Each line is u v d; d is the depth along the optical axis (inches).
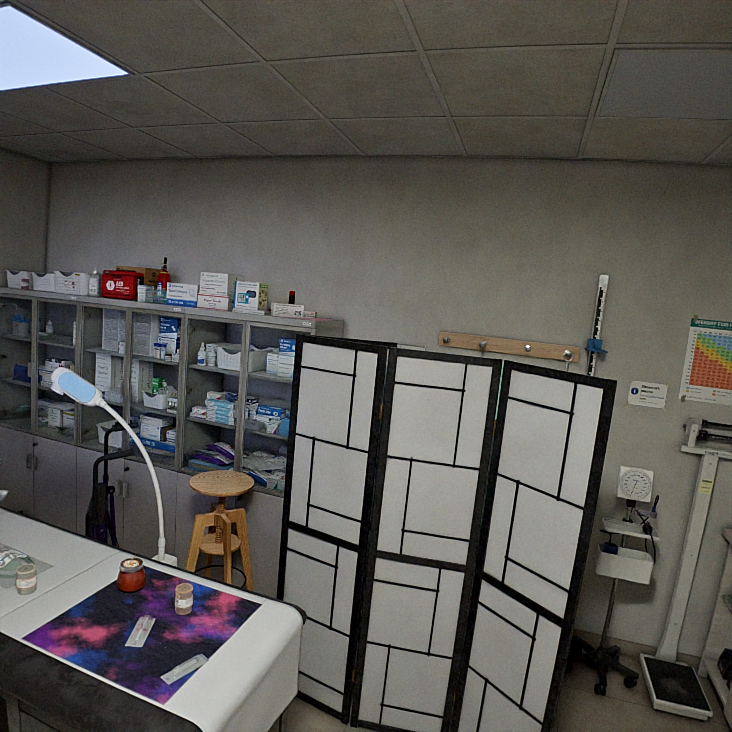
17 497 141.08
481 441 74.81
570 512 64.28
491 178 108.55
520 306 109.01
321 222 122.05
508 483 72.23
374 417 77.27
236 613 58.85
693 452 97.69
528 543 69.36
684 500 101.61
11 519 74.65
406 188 114.70
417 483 77.22
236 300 113.04
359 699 82.59
